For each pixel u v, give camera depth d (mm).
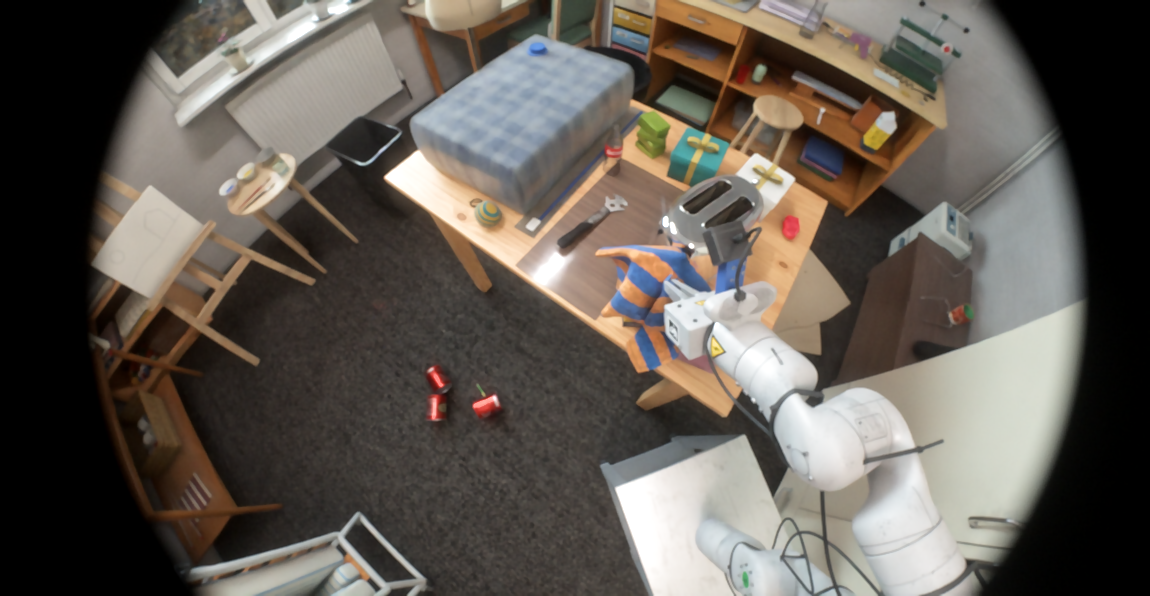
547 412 1509
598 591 1190
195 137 1266
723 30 1646
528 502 1341
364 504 1297
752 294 355
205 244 1590
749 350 339
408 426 1459
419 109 2421
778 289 844
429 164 1010
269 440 1379
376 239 1894
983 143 1495
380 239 1894
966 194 1779
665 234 700
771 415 289
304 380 1523
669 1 1683
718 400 722
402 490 1336
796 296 1779
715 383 738
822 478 225
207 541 952
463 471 1386
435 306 1719
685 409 1523
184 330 1493
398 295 1741
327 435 1416
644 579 924
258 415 1427
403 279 1783
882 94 1747
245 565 593
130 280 879
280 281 1762
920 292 1300
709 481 778
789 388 279
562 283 836
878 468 237
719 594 660
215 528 984
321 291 1741
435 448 1423
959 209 1826
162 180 1210
